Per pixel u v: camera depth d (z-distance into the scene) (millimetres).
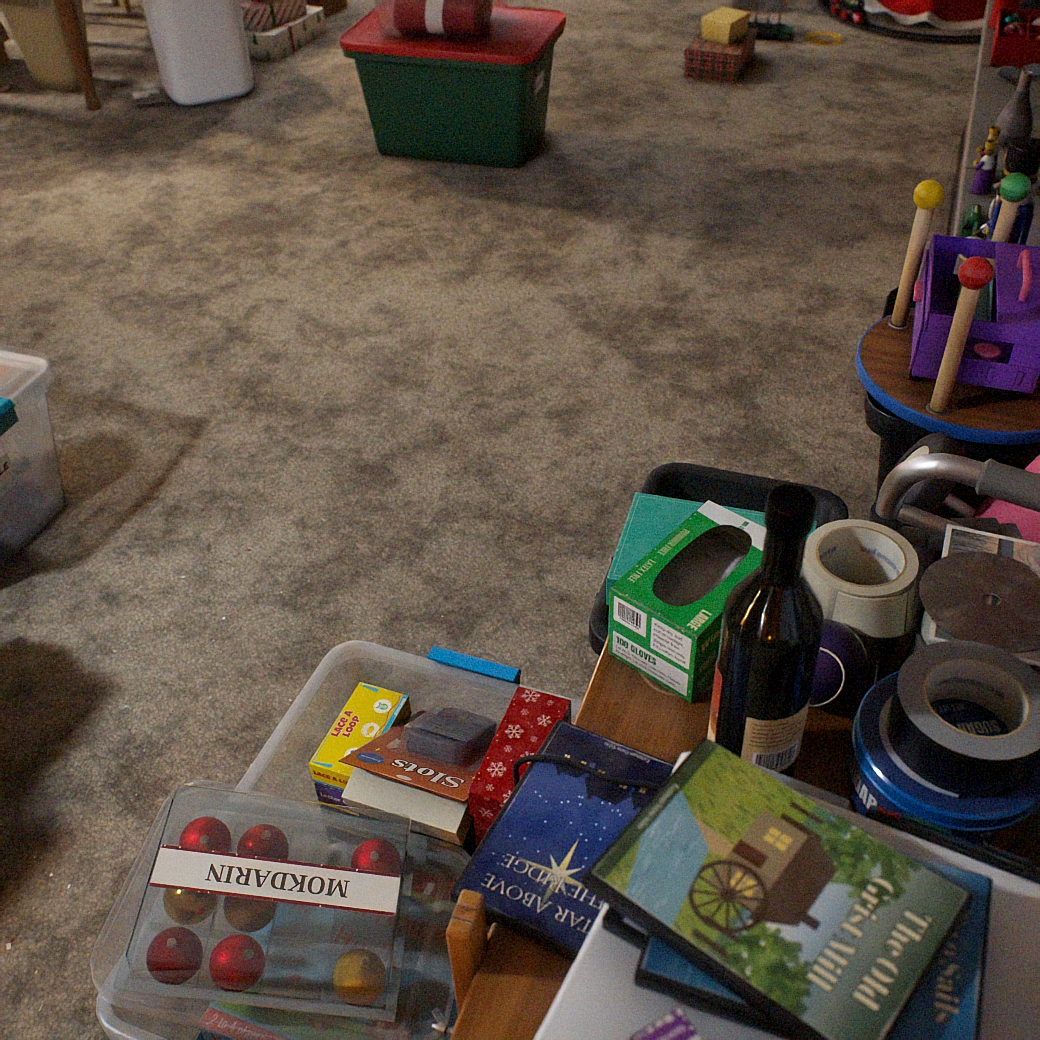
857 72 4052
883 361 1798
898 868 699
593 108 3887
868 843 713
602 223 3269
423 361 2770
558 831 926
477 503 2371
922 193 1721
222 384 2724
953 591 994
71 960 1646
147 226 3344
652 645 1030
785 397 2612
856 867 701
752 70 4099
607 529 2297
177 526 2345
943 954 672
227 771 1884
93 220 3384
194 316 2958
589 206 3350
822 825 723
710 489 1807
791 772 949
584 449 2494
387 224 3306
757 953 661
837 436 2500
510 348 2799
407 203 3401
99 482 2461
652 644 1029
